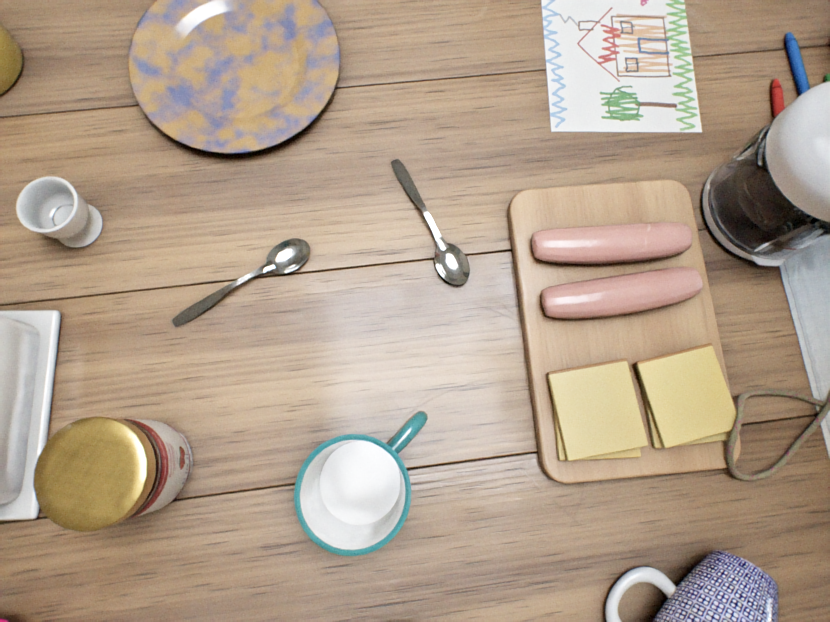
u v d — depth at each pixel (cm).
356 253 53.5
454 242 54.1
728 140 57.6
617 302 49.3
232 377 50.6
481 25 59.2
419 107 56.9
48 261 52.1
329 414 50.3
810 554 49.6
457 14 59.3
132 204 53.5
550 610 47.7
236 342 51.3
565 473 48.5
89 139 54.7
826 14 61.3
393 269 53.3
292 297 52.3
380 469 48.9
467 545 48.5
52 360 49.6
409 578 47.8
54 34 56.9
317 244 53.5
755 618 41.7
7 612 46.0
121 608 46.4
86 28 57.2
